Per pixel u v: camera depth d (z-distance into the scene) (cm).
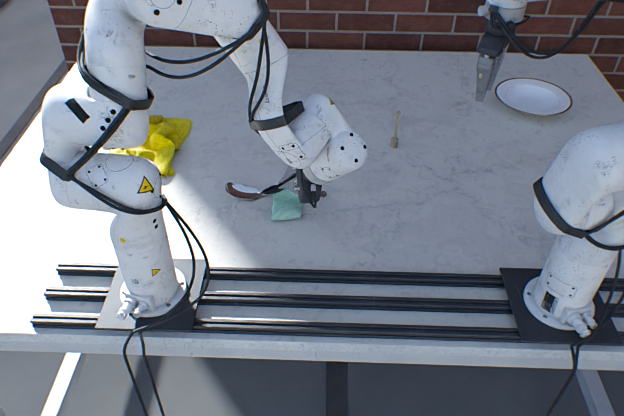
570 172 78.6
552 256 97.8
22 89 347.9
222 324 102.7
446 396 191.9
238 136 152.1
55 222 126.1
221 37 85.4
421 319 106.2
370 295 110.6
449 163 143.3
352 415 186.6
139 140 85.1
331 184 136.7
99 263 114.0
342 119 98.9
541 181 86.6
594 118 159.6
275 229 124.7
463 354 103.2
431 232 124.1
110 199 85.2
